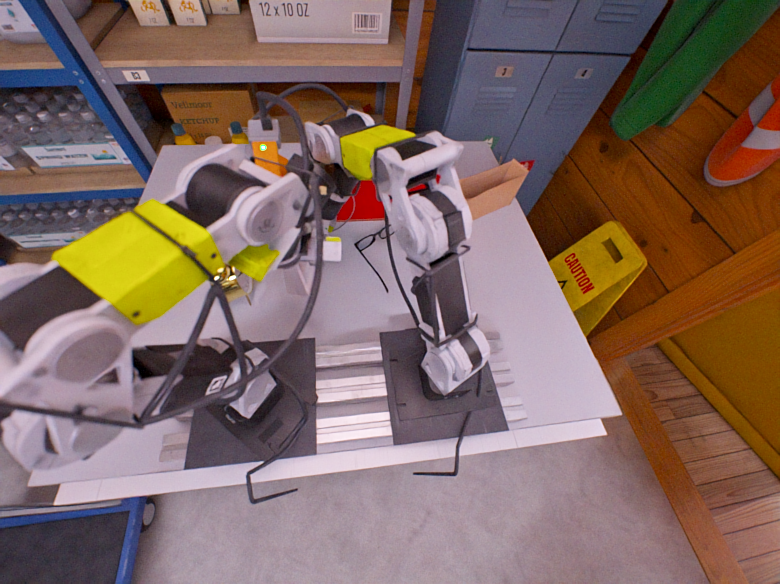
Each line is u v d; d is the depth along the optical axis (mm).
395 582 997
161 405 276
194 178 248
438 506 1115
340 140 384
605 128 1304
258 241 263
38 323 173
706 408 1368
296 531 1051
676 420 1331
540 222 1780
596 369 637
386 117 1489
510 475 1182
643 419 1322
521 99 1099
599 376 629
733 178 824
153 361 280
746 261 870
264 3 824
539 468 1201
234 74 861
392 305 687
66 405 183
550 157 1344
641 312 1203
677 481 1201
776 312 1087
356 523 1074
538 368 630
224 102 1106
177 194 247
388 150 312
